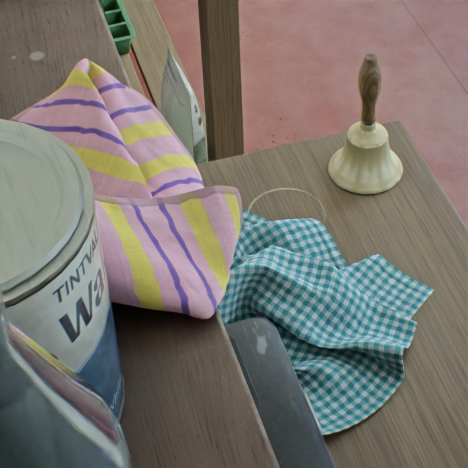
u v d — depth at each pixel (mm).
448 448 1103
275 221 1265
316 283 1198
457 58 2915
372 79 1266
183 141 2215
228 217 627
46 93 719
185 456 534
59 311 464
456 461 1092
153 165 667
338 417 1131
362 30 3007
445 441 1108
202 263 605
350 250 1285
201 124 2206
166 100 2235
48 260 450
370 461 1097
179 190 657
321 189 1352
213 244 615
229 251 618
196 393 559
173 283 580
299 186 1357
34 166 490
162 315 593
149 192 631
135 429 546
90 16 773
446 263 1266
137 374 568
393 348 1145
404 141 1404
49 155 489
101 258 495
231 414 550
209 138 2181
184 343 580
